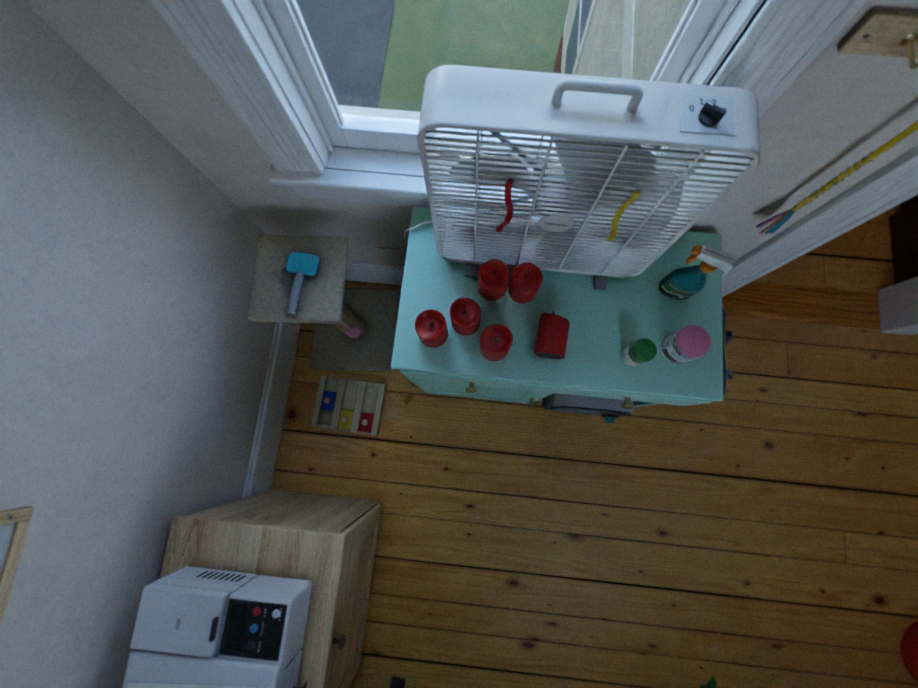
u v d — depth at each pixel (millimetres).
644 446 1746
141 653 928
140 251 982
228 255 1318
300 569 1110
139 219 971
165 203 1044
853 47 616
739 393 1784
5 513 732
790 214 990
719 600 1633
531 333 1103
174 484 1175
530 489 1717
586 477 1724
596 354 1091
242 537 1126
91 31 743
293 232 1489
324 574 1107
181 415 1176
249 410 1532
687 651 1601
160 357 1077
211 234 1228
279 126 912
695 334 1001
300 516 1313
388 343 1808
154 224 1016
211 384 1296
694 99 622
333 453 1750
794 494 1705
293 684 1017
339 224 1390
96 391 904
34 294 760
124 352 965
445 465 1737
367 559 1526
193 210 1144
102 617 976
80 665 930
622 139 614
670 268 1134
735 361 1810
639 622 1621
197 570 1081
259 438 1591
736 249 1283
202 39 712
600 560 1664
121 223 925
